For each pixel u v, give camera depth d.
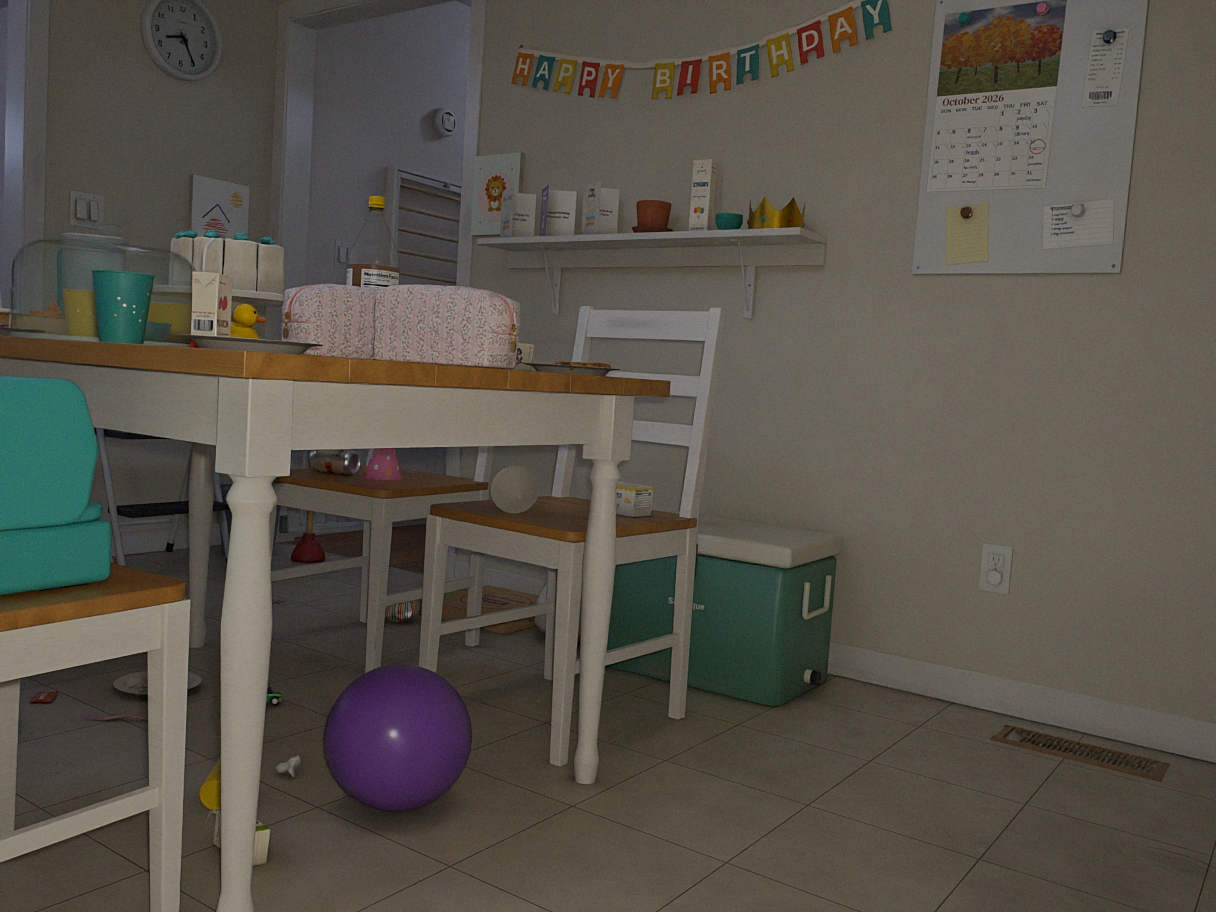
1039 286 2.445
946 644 2.593
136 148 3.632
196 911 1.385
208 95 3.835
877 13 2.644
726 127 2.918
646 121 3.072
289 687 2.355
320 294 1.606
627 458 1.879
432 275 4.851
